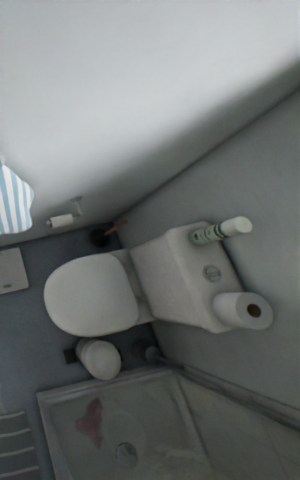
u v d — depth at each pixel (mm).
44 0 312
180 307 1001
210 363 1167
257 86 593
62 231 1751
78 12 335
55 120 544
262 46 472
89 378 1525
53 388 1515
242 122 756
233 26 413
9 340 1603
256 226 827
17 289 1670
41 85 441
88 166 810
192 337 1249
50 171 782
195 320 932
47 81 436
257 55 492
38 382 1528
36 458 1413
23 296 1679
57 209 1202
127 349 1565
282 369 846
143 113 593
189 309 951
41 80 431
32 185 856
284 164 714
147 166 926
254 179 802
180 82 517
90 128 604
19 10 316
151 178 1070
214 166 929
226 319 840
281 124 701
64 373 1538
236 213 885
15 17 323
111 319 1198
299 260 729
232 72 524
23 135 570
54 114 524
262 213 800
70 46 381
